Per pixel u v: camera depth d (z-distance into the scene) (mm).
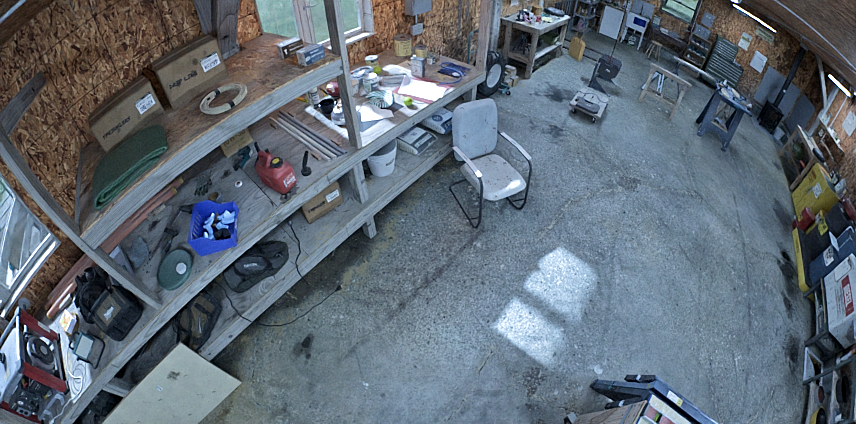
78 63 863
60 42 687
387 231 2743
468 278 2464
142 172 911
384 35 2796
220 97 1234
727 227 2760
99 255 816
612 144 3612
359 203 2344
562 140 3606
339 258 2567
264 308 1919
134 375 1348
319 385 1905
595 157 3429
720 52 4791
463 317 2258
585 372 1946
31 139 742
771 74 4154
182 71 1144
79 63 869
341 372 1976
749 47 4306
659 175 3280
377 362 2035
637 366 1925
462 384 1942
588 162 3365
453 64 2691
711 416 1526
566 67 5028
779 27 3301
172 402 1392
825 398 1012
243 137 1927
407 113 2163
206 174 1768
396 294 2374
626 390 1293
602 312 2240
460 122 2467
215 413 1663
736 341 1896
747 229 2733
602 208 2929
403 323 2226
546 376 1952
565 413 1768
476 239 2699
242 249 1525
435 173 3201
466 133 2560
